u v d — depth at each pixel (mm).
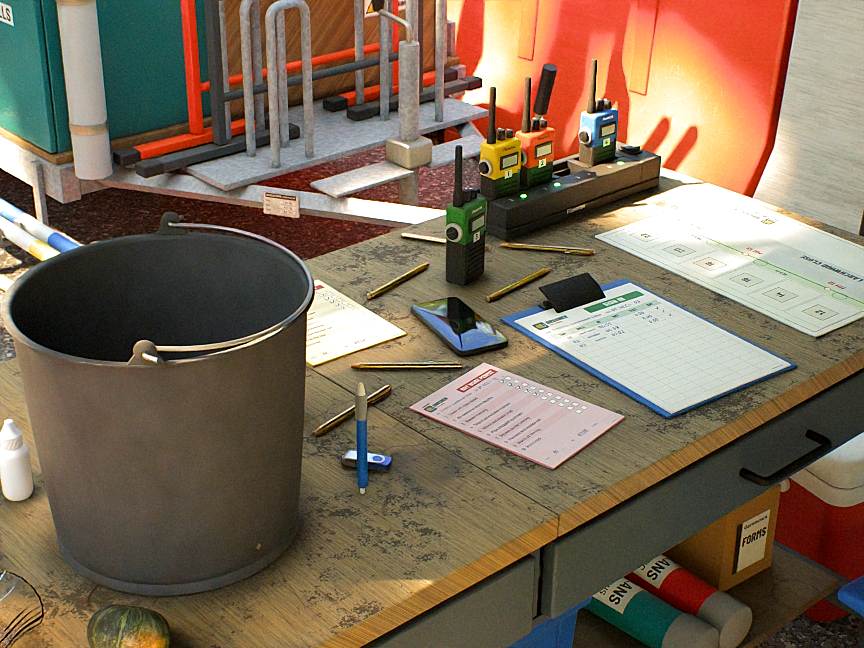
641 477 1590
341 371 1784
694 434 1655
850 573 2515
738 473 1767
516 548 1473
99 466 1303
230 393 1285
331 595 1379
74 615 1348
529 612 1558
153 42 3450
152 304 1515
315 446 1624
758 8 3800
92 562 1377
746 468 1777
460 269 1996
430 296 1981
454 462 1596
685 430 1663
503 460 1601
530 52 4448
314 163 3424
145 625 1248
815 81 3720
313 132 3404
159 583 1369
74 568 1406
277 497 1392
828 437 1900
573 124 4323
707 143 4000
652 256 2103
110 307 1496
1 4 3330
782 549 2439
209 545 1355
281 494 1398
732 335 1870
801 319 1921
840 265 2081
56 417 1300
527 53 4458
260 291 1485
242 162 3396
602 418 1680
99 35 3345
